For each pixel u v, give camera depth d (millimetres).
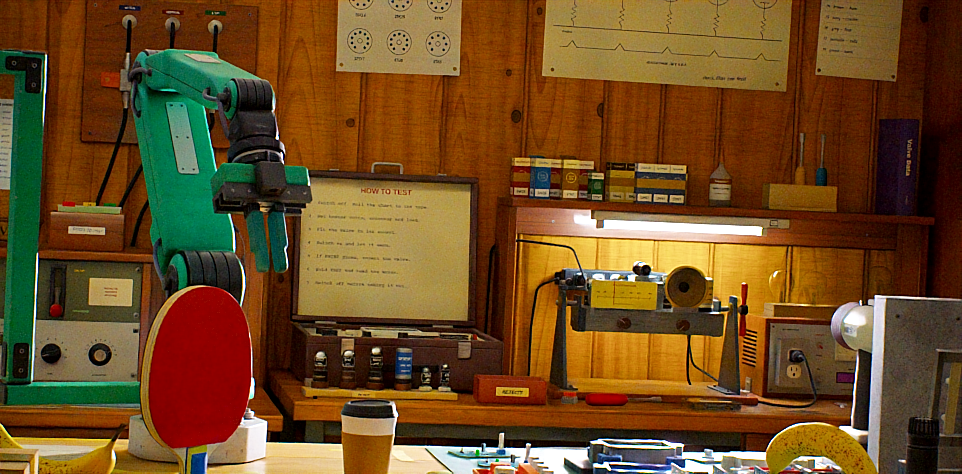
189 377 2126
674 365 5387
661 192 5200
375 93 5235
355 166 5233
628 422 4648
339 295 5178
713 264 5397
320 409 4534
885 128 5382
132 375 4847
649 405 4772
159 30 5126
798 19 5410
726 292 5403
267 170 2591
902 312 2768
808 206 5282
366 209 5211
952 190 5240
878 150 5424
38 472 2435
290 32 5198
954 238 5216
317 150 5216
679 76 5360
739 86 5387
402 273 5210
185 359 2119
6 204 5083
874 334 2800
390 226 5217
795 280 5435
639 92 5347
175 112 2918
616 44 5330
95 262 4828
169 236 2797
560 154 5318
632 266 4945
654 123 5356
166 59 2856
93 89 5104
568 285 4847
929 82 5411
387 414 2516
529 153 5308
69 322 4823
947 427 2309
